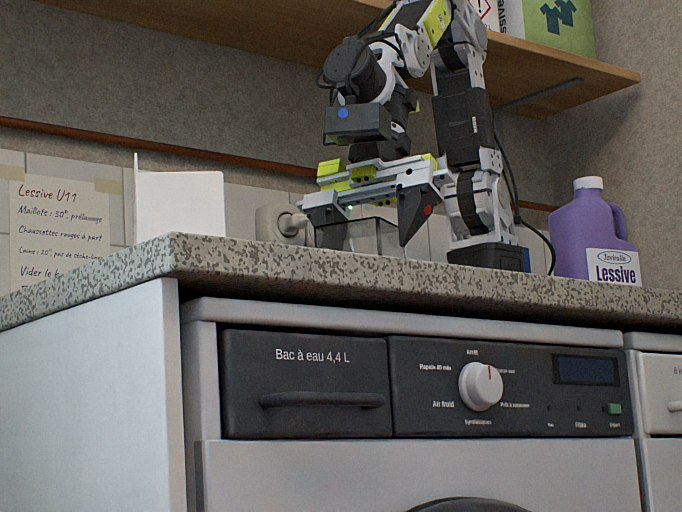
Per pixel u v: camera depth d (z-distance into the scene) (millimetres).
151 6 1859
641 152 2352
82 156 1824
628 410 1509
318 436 1205
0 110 1755
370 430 1244
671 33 2325
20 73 1786
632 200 2358
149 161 1897
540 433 1404
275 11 1907
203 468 1125
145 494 1122
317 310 1233
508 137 2442
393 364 1283
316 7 1902
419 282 1304
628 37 2396
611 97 2414
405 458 1272
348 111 1482
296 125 2099
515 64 2194
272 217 1976
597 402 1475
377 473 1245
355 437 1237
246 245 1170
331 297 1290
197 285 1186
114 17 1889
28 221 1743
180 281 1163
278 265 1190
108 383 1184
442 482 1298
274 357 1186
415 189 1488
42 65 1811
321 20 1951
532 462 1390
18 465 1299
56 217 1772
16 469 1302
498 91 2324
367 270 1261
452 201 1811
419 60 1619
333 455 1214
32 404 1289
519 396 1392
